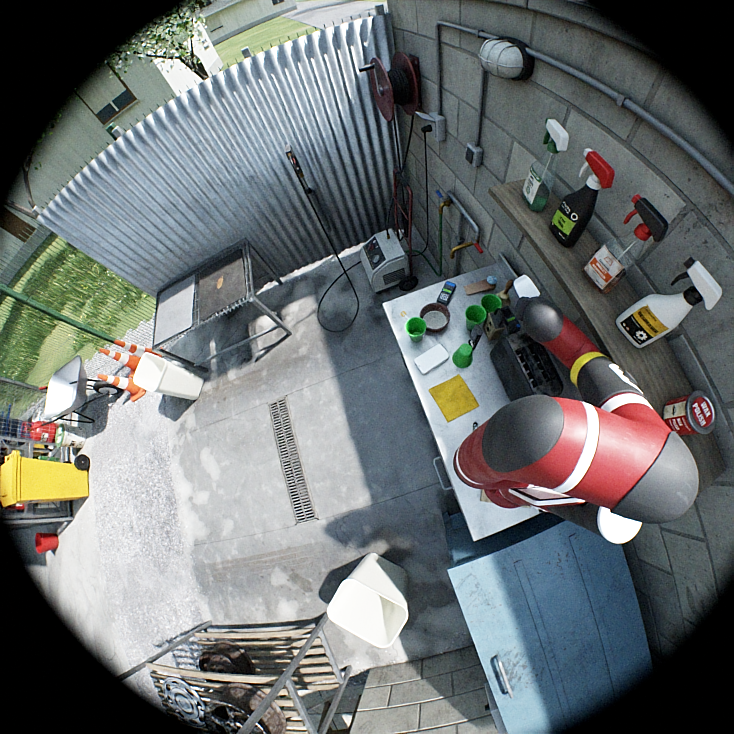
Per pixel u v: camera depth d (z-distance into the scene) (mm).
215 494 1910
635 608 592
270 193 1625
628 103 318
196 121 1029
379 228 2281
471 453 387
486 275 1158
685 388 449
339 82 1117
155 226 1458
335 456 1872
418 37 818
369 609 1293
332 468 1847
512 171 817
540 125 587
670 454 183
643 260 489
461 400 997
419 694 993
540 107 548
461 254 1646
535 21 374
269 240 1988
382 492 1742
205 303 1743
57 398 2055
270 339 2283
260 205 1692
